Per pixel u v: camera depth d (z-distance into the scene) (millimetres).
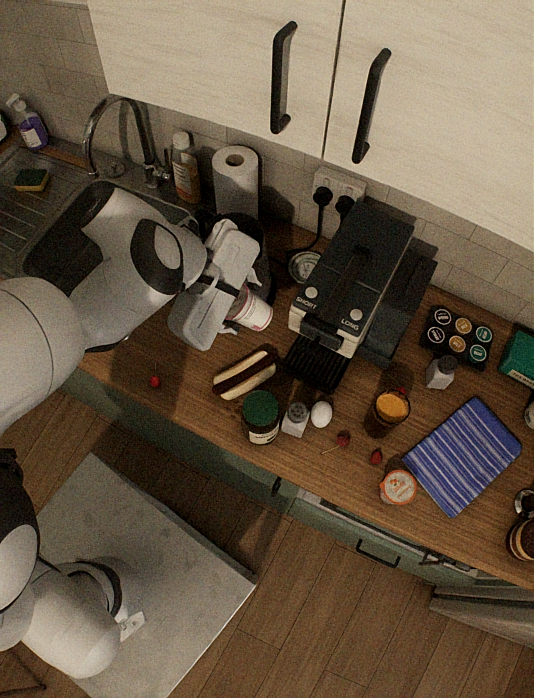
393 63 430
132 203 606
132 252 556
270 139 601
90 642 486
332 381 1017
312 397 1050
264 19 447
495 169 476
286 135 583
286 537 1759
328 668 1548
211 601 844
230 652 1567
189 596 847
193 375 1064
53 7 917
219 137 1096
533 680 1503
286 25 431
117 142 1285
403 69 430
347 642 1591
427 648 1577
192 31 497
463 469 976
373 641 1592
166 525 904
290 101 533
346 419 1030
